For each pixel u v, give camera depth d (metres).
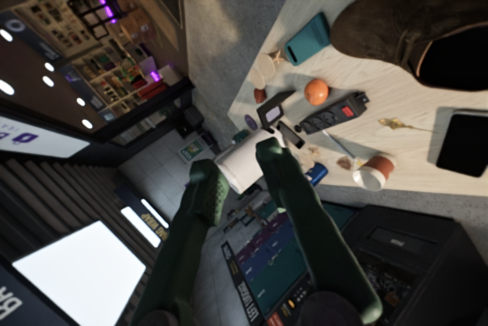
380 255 1.617
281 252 2.643
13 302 1.115
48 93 4.157
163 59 5.075
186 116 6.202
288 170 0.101
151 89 4.578
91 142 3.529
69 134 2.888
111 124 3.944
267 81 0.690
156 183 6.662
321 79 0.503
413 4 0.245
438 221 1.539
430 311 1.283
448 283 1.349
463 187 0.404
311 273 0.065
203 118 5.863
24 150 2.539
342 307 0.053
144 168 6.583
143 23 3.829
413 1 0.246
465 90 0.220
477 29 0.238
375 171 0.463
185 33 3.042
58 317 1.169
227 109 3.848
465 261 1.415
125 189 3.835
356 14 0.312
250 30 1.887
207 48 2.810
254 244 3.305
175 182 6.840
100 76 6.924
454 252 1.385
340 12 0.367
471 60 0.251
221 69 2.907
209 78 3.505
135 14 3.808
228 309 3.282
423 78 0.253
